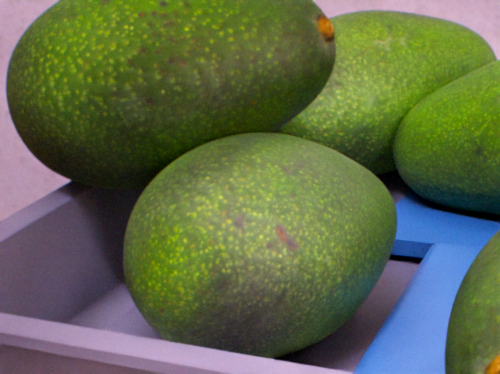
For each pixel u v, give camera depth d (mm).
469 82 451
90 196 380
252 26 346
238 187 325
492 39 595
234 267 321
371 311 399
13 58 355
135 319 388
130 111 341
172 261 324
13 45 676
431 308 376
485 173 445
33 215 355
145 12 339
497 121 437
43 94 344
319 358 368
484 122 440
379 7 604
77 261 376
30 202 721
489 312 271
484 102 441
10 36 674
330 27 361
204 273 322
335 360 367
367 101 468
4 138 707
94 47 337
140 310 342
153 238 328
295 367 272
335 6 611
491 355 265
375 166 491
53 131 349
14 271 345
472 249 421
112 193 393
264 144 341
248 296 324
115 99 339
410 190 500
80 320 377
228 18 344
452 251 419
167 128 347
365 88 467
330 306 341
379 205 360
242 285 323
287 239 324
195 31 340
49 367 295
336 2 610
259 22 347
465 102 447
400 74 471
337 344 376
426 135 456
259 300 326
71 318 374
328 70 366
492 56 507
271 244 322
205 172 330
